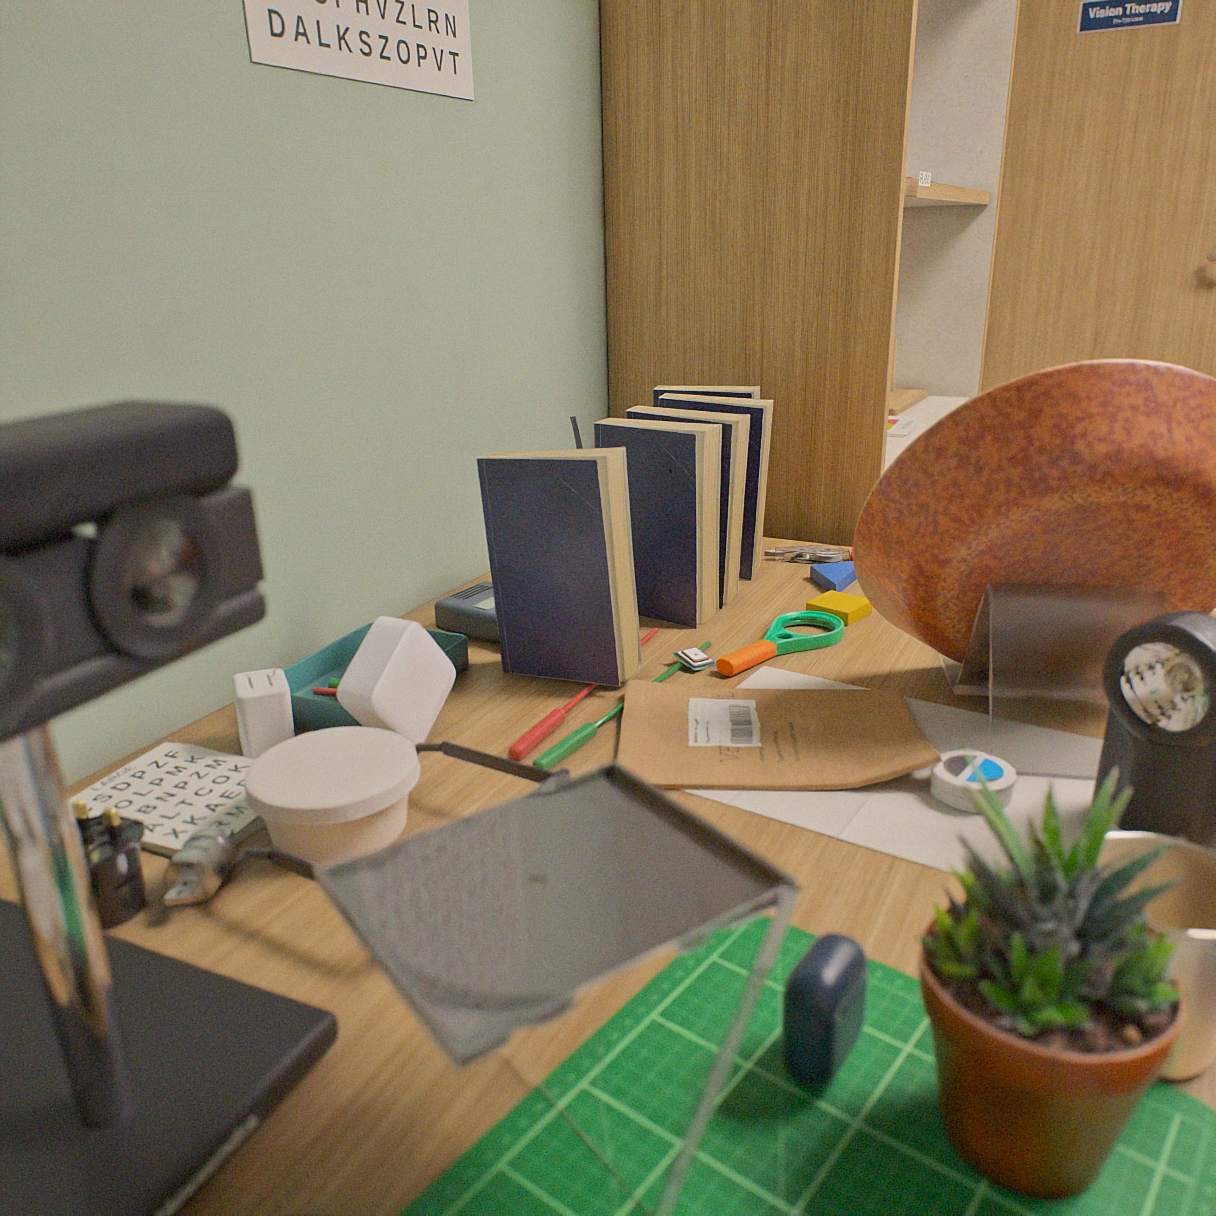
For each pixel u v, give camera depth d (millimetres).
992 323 2637
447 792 663
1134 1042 343
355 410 882
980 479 646
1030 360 2620
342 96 818
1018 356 2631
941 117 1650
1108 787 384
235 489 369
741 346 1191
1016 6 1556
